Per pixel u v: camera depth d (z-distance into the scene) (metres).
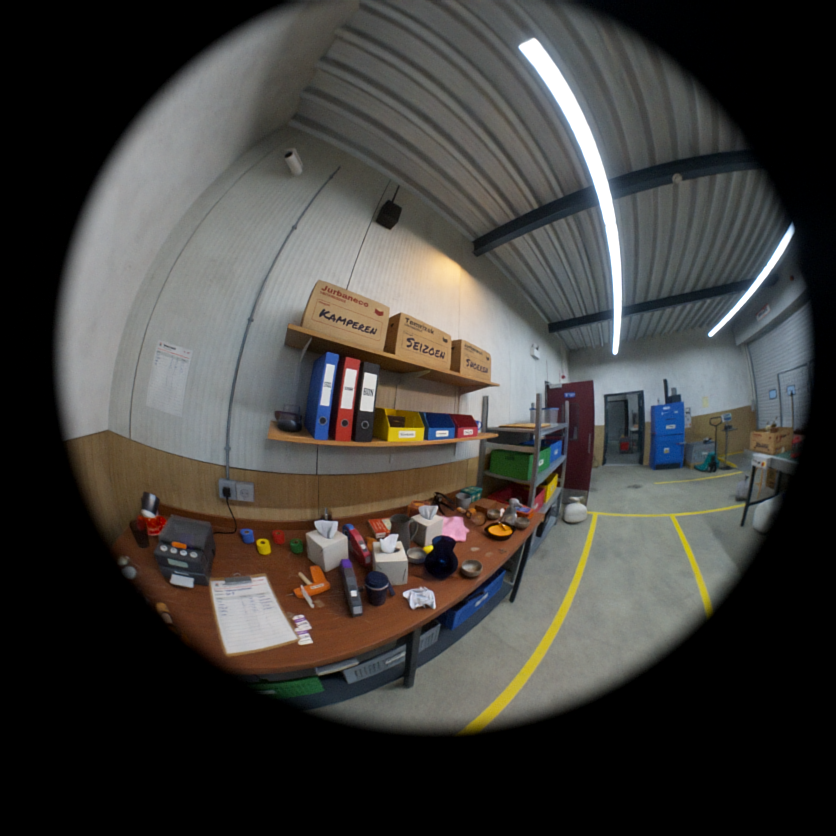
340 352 0.852
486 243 2.087
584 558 1.036
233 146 0.407
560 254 2.131
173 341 0.411
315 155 0.929
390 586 0.394
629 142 0.562
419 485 1.214
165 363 0.374
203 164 0.297
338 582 0.392
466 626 0.502
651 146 0.474
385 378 1.188
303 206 0.900
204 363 0.523
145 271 0.260
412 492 1.165
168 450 0.316
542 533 1.547
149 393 0.293
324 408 0.637
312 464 0.803
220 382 0.571
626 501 1.840
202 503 0.361
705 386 2.191
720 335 1.902
